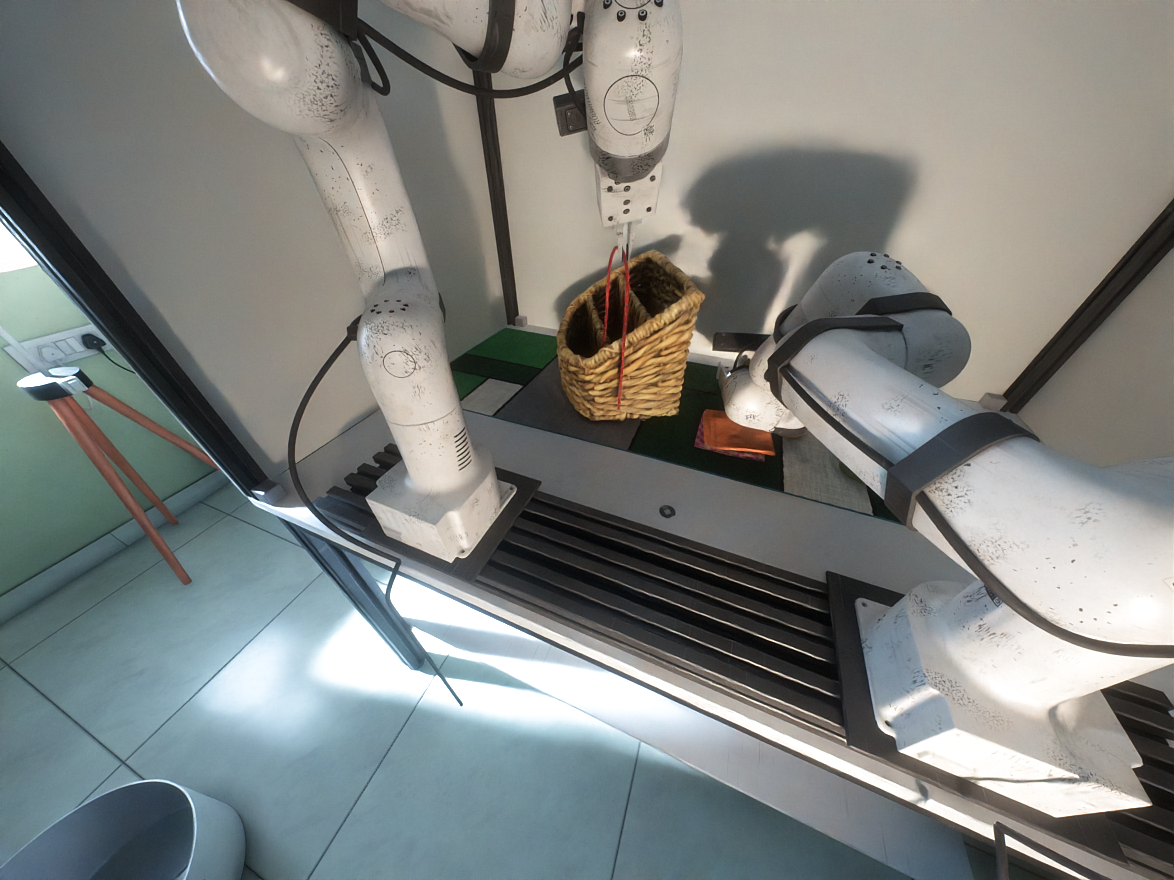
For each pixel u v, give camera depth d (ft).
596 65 0.849
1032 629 0.800
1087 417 2.075
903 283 1.077
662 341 2.085
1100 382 2.054
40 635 3.677
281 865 2.515
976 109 1.910
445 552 1.389
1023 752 0.809
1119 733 0.837
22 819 2.676
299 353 1.970
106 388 4.061
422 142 2.350
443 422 1.258
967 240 2.205
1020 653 0.830
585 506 1.694
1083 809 0.838
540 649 2.904
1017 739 0.827
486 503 1.515
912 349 0.973
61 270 1.162
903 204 2.219
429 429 1.237
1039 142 1.895
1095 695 0.895
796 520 1.804
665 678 1.261
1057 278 2.156
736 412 1.826
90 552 4.216
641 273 2.874
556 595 1.356
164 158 1.366
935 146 2.036
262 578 4.179
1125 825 0.906
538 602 1.356
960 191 2.100
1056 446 2.210
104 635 3.682
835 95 2.066
